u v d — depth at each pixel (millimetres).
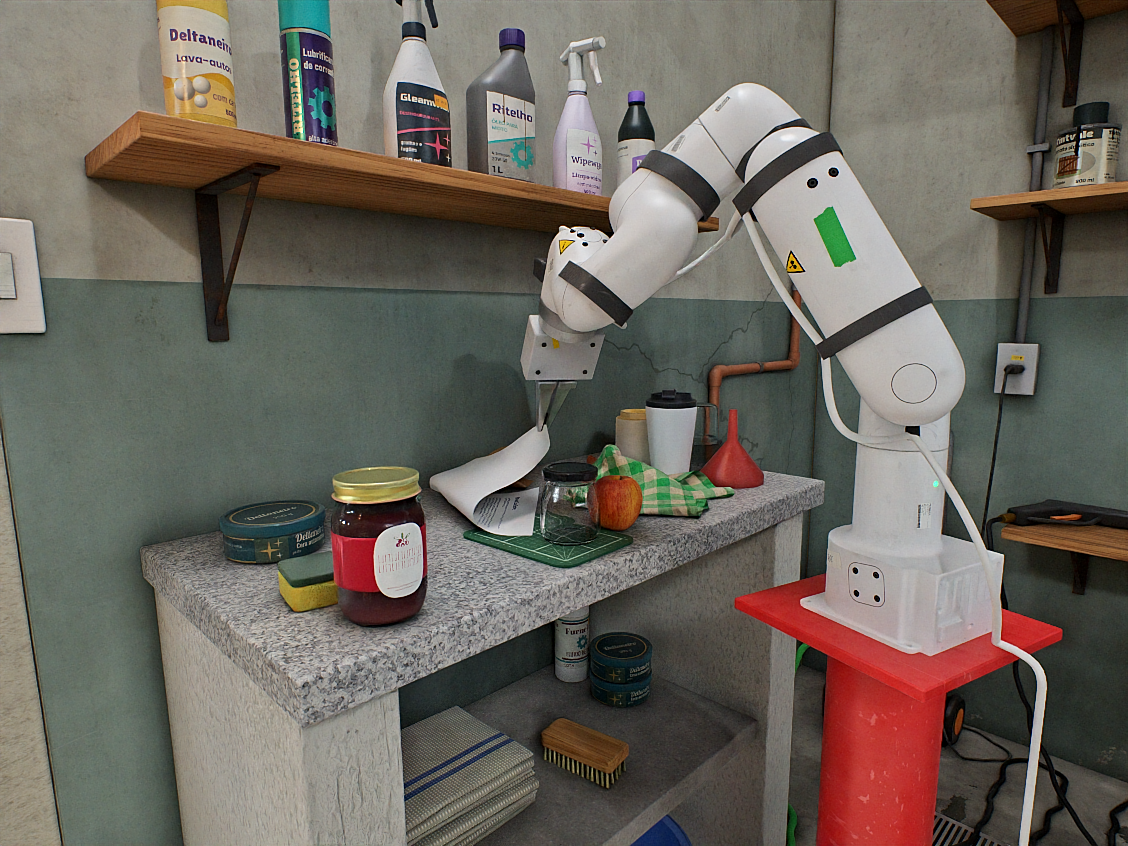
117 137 626
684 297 1526
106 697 798
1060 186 1391
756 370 1734
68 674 769
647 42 1347
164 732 848
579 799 953
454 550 781
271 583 685
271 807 605
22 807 751
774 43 1678
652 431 1109
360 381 987
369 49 942
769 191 552
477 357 1133
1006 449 1712
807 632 644
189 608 679
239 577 702
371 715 578
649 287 696
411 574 580
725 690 1181
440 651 586
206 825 777
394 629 580
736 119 640
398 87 838
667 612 1252
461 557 757
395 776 603
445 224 1060
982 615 629
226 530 737
